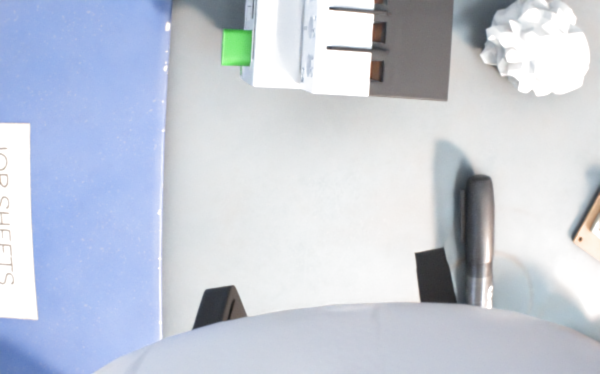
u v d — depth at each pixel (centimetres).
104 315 30.5
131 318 30.8
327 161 31.5
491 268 33.0
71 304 30.1
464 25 31.0
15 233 28.7
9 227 28.6
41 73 27.3
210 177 30.7
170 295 31.7
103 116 28.3
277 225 31.8
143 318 30.9
